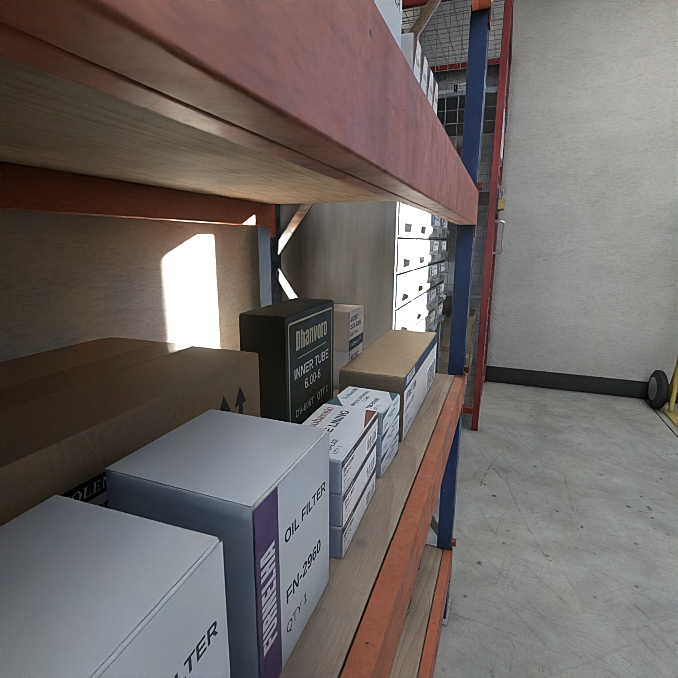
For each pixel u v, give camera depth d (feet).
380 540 1.250
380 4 0.944
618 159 7.237
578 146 7.403
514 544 4.026
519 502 4.677
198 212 2.353
